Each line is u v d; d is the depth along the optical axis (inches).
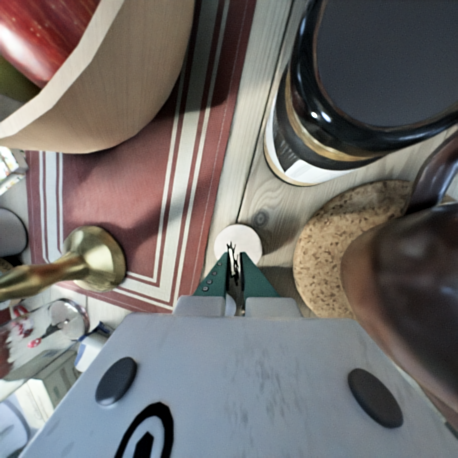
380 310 2.64
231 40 4.30
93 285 5.86
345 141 2.02
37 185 6.18
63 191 6.03
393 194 4.20
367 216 4.40
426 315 2.03
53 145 2.90
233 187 5.16
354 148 2.07
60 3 2.10
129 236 5.97
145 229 5.80
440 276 1.98
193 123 4.88
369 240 3.36
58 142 2.78
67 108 2.12
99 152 5.50
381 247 2.91
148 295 6.38
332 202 4.50
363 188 4.28
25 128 2.13
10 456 27.60
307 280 5.01
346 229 4.55
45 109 1.98
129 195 5.64
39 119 2.08
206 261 5.80
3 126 2.06
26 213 6.66
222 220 5.42
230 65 4.43
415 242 2.40
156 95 3.15
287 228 5.14
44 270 4.33
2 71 3.01
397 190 4.17
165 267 5.99
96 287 5.95
